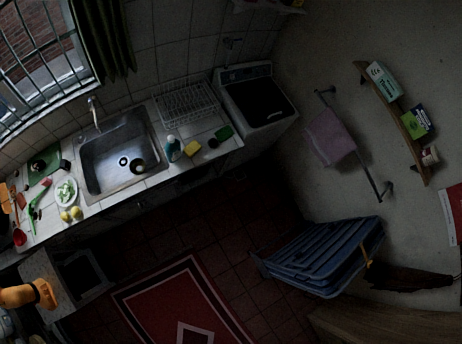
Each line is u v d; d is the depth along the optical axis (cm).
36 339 54.9
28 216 71.4
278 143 179.3
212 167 184.9
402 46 50.5
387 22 49.6
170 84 114.8
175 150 92.6
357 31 66.6
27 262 63.8
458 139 42.6
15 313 58.2
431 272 62.0
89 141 96.7
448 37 26.7
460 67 28.6
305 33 95.2
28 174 77.4
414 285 68.9
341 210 137.0
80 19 39.0
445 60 34.2
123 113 106.7
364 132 94.4
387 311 98.1
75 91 74.7
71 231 91.4
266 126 122.6
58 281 68.6
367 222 104.0
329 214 152.2
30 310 69.4
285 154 176.8
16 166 74.6
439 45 33.1
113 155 115.2
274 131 142.7
